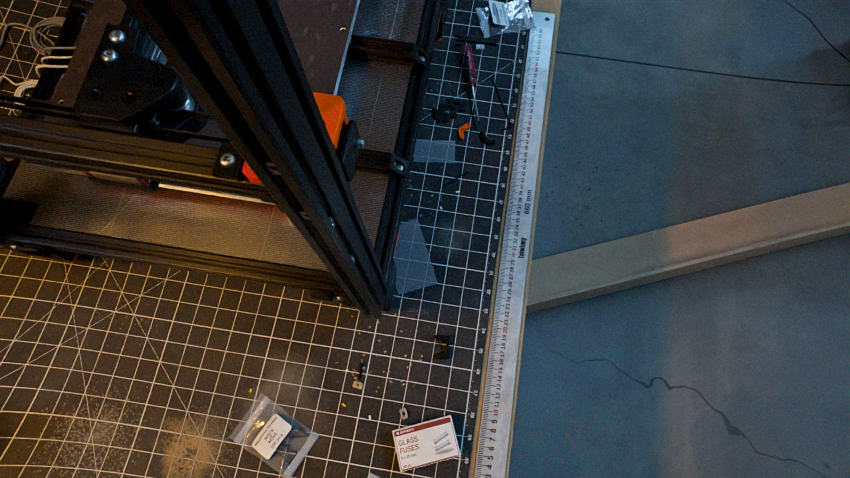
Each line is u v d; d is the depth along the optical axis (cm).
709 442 132.9
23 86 76.1
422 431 60.1
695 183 154.8
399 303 66.9
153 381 64.0
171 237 58.6
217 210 59.6
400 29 67.1
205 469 61.0
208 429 62.3
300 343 65.4
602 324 142.1
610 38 170.6
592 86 165.1
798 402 136.0
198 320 66.3
